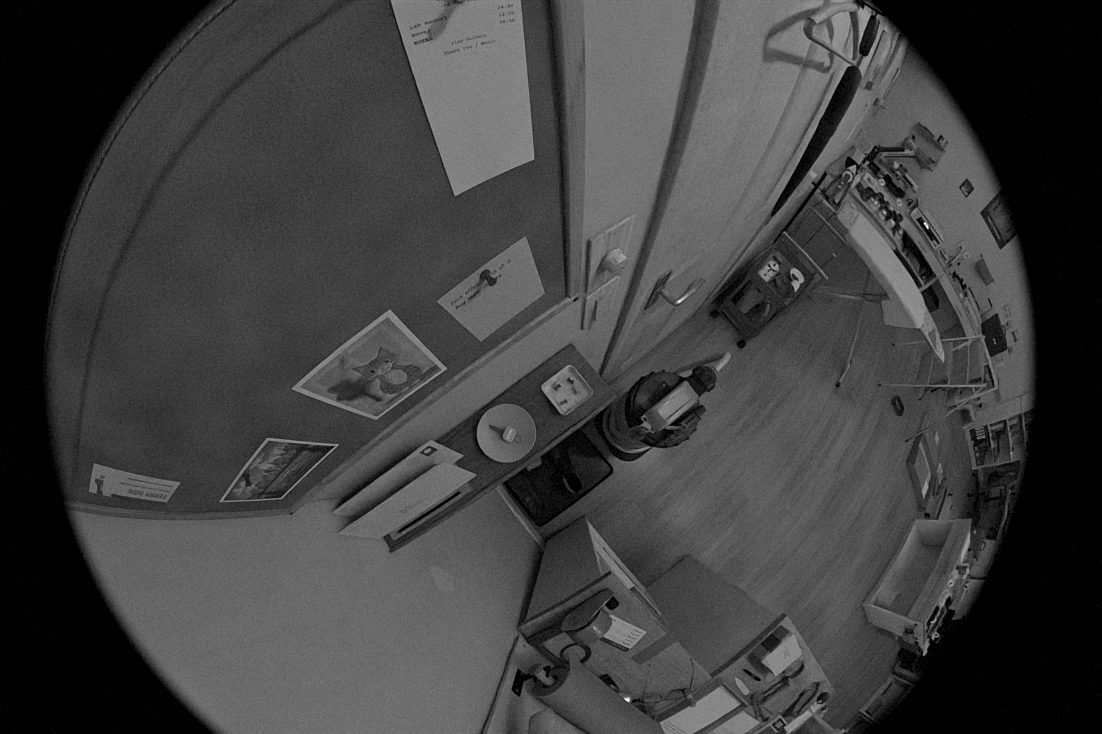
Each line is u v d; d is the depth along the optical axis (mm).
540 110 127
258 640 119
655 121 191
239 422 149
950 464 904
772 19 86
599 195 246
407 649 293
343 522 410
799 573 1113
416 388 301
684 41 115
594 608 526
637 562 1315
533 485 1493
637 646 529
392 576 414
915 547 776
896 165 893
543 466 1518
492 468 504
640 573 1292
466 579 607
